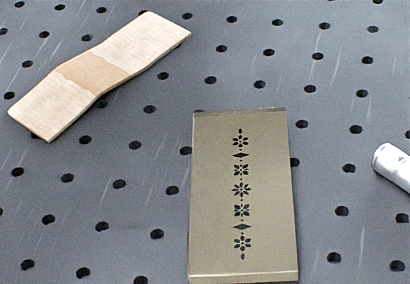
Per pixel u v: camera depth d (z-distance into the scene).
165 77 0.901
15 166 0.821
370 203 0.745
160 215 0.760
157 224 0.753
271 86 0.863
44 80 0.889
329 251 0.714
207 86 0.873
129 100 0.870
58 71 0.893
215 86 0.872
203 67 0.894
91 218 0.765
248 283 0.700
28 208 0.781
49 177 0.806
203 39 0.926
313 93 0.850
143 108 0.859
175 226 0.749
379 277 0.691
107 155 0.818
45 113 0.860
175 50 0.918
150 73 0.896
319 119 0.824
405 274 0.691
